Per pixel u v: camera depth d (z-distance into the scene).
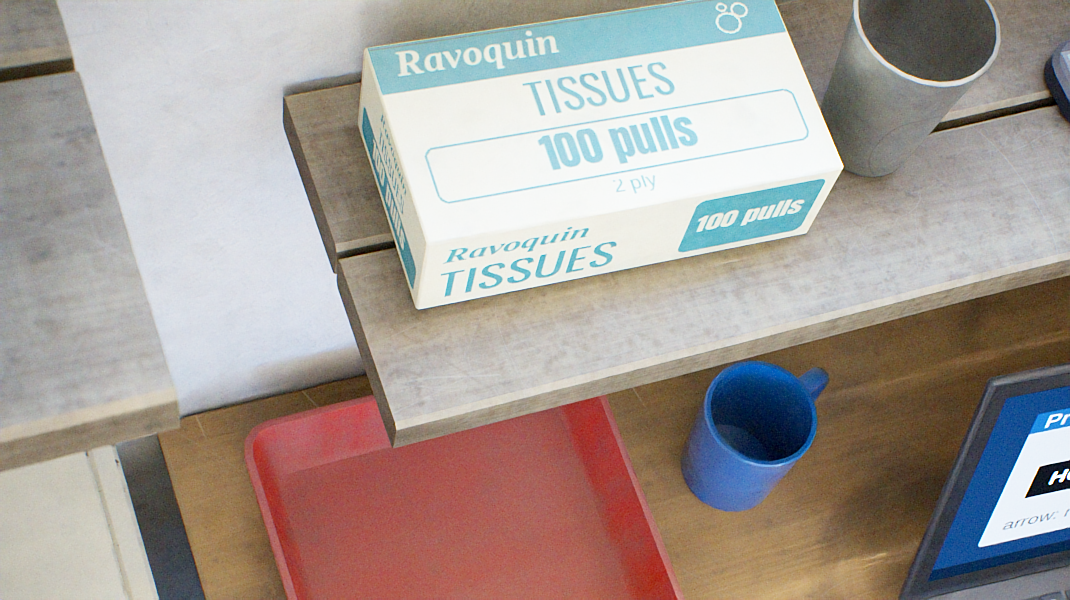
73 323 0.536
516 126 0.801
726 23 0.850
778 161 0.823
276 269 1.024
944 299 0.906
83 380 0.529
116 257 0.548
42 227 0.547
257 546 1.126
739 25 0.851
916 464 1.250
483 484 1.171
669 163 0.810
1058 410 1.049
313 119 0.854
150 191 0.904
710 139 0.820
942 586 1.178
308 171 0.846
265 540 1.128
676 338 0.846
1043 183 0.930
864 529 1.220
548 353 0.828
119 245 0.550
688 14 0.848
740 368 1.149
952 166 0.922
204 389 1.134
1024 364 1.304
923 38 0.882
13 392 0.523
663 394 1.232
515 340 0.828
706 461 1.153
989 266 0.901
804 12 0.944
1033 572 1.209
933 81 0.815
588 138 0.806
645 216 0.809
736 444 1.223
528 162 0.794
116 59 0.797
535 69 0.816
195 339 1.068
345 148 0.851
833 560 1.206
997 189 0.922
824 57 0.934
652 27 0.840
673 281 0.858
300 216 0.979
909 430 1.261
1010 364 1.302
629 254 0.840
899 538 1.223
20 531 1.068
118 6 0.764
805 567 1.199
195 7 0.783
